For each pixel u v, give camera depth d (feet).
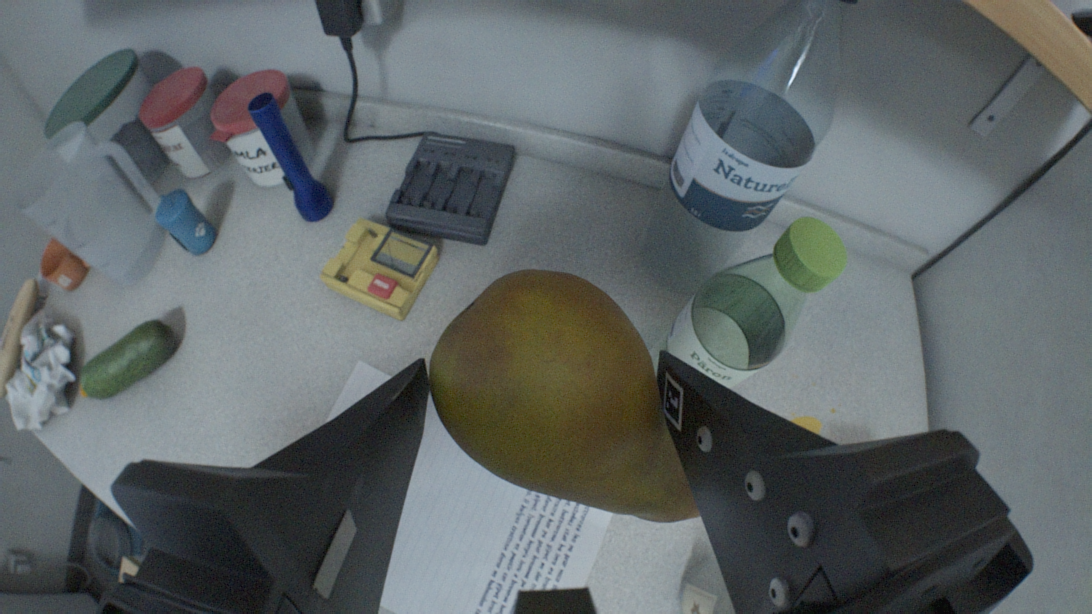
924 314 1.525
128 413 0.971
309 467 0.222
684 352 0.929
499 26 1.162
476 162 1.432
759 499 0.243
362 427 0.272
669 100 1.288
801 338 1.385
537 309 0.332
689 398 0.340
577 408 0.313
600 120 1.425
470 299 1.312
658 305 1.376
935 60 0.864
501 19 1.139
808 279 0.614
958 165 1.120
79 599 1.967
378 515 0.279
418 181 1.417
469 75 1.349
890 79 0.977
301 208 1.298
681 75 1.195
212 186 1.387
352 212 1.400
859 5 0.831
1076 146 0.773
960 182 1.173
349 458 0.247
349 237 1.268
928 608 0.164
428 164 1.430
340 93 1.497
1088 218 0.738
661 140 1.443
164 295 1.169
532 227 1.450
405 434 0.334
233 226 1.322
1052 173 0.891
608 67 1.229
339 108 1.503
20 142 1.583
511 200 1.489
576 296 0.352
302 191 1.252
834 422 1.263
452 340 0.341
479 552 1.003
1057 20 0.223
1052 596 0.545
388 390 0.327
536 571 0.998
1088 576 0.459
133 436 0.945
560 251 1.421
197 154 1.286
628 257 1.441
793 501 0.213
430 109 1.475
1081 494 0.595
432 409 1.154
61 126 0.877
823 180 1.396
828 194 1.446
